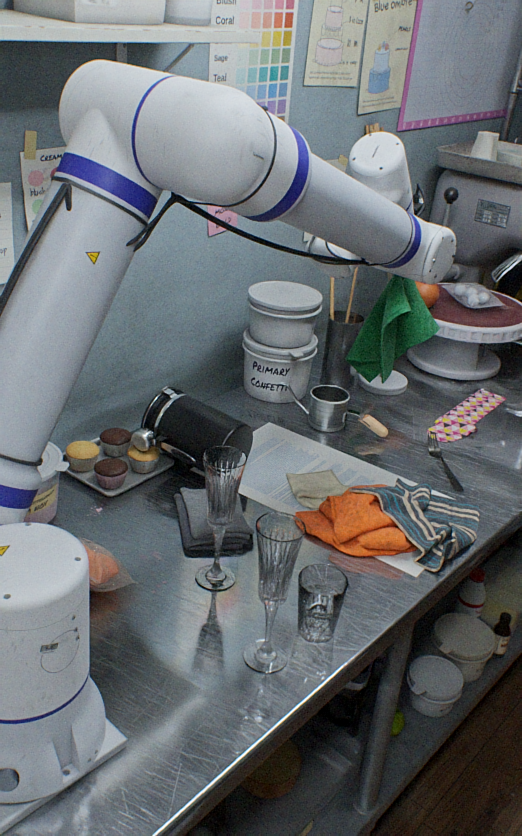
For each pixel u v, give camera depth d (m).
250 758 1.131
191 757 1.117
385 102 2.308
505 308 2.280
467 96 2.628
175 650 1.284
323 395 1.982
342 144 2.232
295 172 1.053
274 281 2.071
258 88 1.910
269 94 1.945
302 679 1.254
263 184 1.022
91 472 1.698
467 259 2.586
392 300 1.818
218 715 1.182
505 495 1.762
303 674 1.263
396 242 1.338
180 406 1.692
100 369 1.855
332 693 1.271
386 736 1.696
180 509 1.591
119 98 1.025
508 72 2.772
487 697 2.525
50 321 1.044
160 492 1.658
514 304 2.316
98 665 1.244
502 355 2.441
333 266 1.541
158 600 1.380
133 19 1.380
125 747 1.122
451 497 1.737
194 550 1.504
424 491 1.696
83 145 1.044
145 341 1.932
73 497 1.618
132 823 1.028
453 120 2.617
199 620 1.346
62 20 1.318
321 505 1.631
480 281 2.646
